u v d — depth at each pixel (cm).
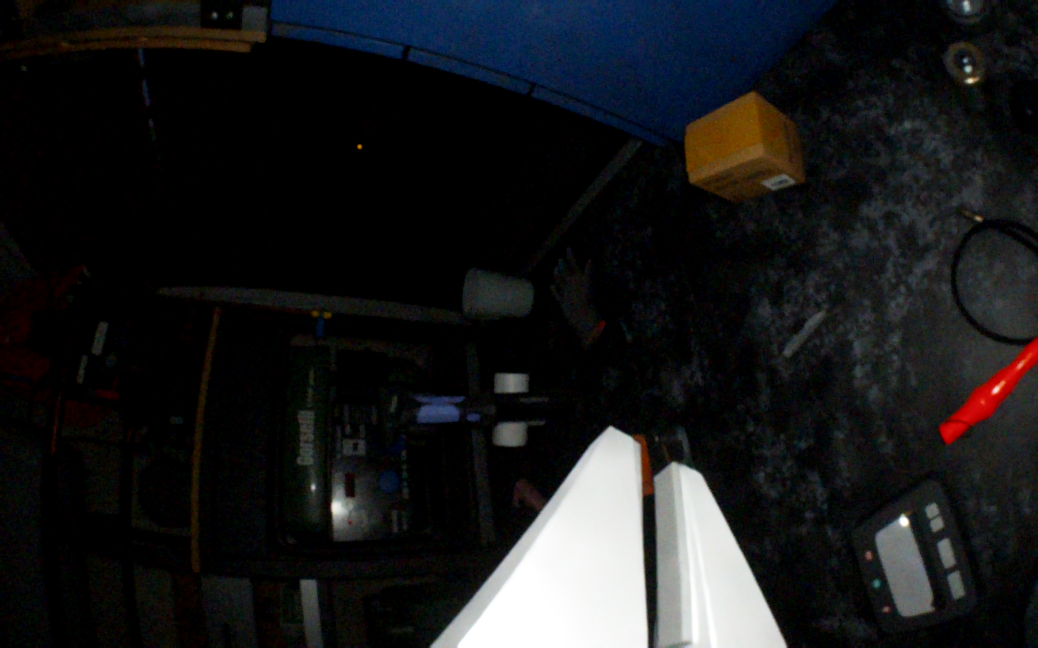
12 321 50.3
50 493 44.7
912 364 26.8
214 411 75.8
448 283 380.5
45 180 139.3
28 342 53.6
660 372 56.3
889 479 26.9
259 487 77.0
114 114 203.9
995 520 16.5
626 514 5.0
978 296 21.4
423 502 109.0
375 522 89.5
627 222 66.0
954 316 23.5
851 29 30.5
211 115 320.2
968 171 21.7
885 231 29.8
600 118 48.1
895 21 25.4
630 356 62.5
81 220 206.2
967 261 22.4
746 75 42.2
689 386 51.2
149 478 69.8
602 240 72.0
